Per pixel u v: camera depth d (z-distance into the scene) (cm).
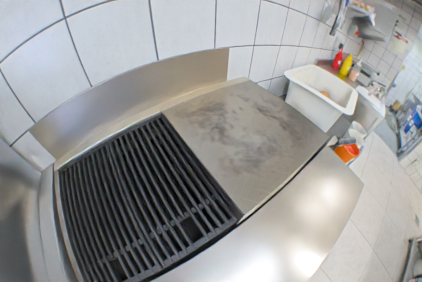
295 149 33.0
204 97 43.7
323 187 32.3
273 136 35.1
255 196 26.5
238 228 27.5
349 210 28.3
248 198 26.3
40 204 23.4
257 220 28.4
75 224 24.1
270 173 29.2
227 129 35.9
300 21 49.6
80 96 26.5
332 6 47.0
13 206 14.1
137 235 29.0
